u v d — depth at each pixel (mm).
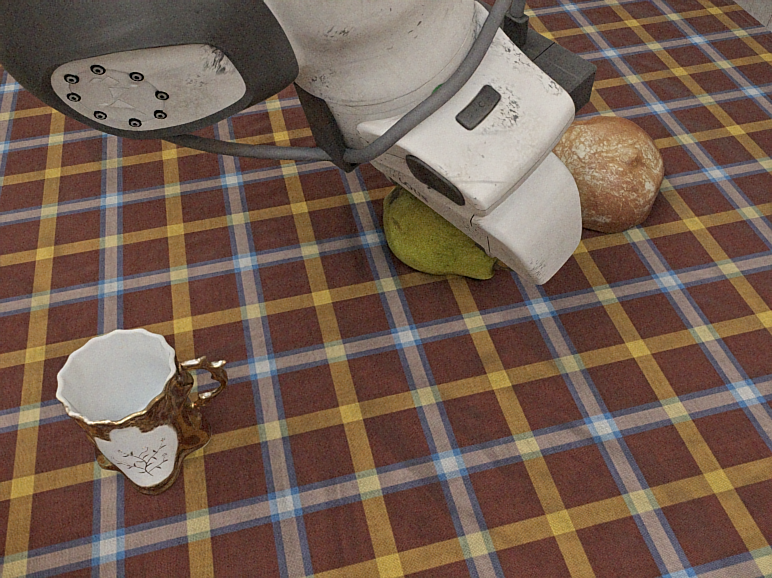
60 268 515
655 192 512
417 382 445
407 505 391
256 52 244
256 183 575
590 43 710
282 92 660
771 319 474
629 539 377
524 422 425
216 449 416
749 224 534
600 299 488
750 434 417
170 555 375
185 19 225
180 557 374
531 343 464
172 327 477
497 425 424
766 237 525
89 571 370
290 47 255
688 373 446
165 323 479
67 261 519
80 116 269
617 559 370
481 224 341
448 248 460
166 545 379
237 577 367
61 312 487
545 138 297
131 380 407
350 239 530
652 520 384
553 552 373
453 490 397
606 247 521
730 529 380
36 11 227
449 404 434
